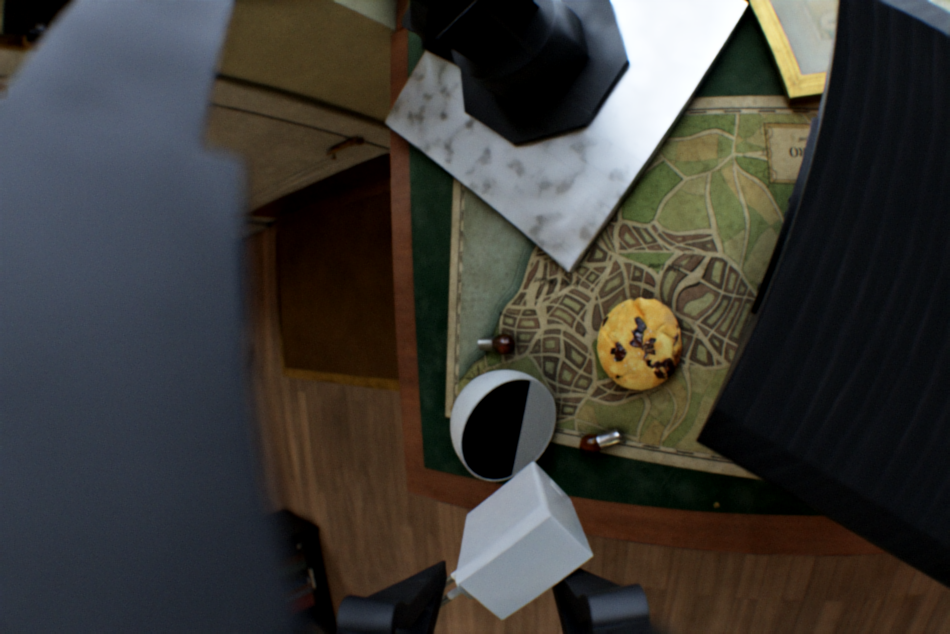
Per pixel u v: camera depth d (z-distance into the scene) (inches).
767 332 4.20
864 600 23.80
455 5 12.45
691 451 15.21
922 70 2.54
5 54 12.85
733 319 14.26
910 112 2.80
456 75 20.66
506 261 19.96
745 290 13.94
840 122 3.44
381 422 61.06
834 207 3.62
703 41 13.51
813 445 3.82
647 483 16.27
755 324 4.29
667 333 15.07
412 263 23.44
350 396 64.87
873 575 23.79
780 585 30.06
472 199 20.93
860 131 3.29
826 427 3.73
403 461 58.86
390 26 23.72
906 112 2.84
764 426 4.21
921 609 18.76
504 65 15.32
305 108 32.61
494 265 20.34
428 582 6.47
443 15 12.67
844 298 3.62
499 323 20.29
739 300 14.10
